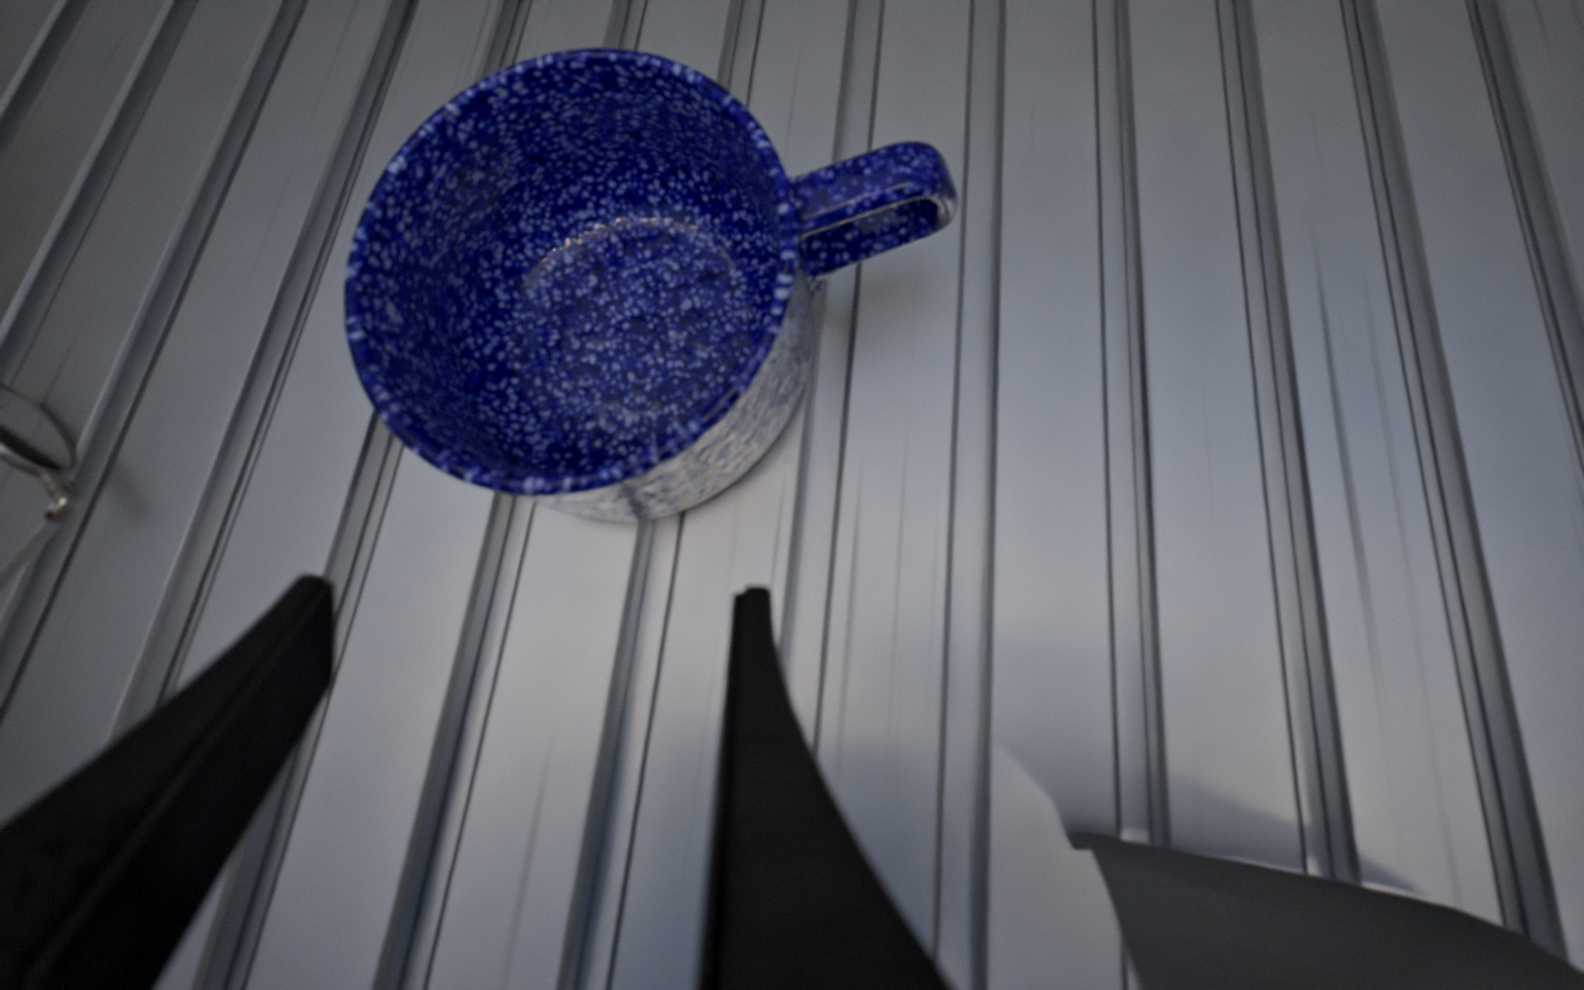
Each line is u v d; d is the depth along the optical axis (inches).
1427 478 9.89
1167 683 8.75
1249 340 10.20
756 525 9.54
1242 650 8.85
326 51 12.44
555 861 8.33
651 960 7.99
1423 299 10.41
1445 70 11.60
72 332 10.78
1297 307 10.33
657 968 7.96
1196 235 10.76
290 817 8.94
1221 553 9.24
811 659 9.36
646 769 8.61
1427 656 8.77
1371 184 10.97
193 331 10.73
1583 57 11.60
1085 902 8.05
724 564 9.38
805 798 3.54
